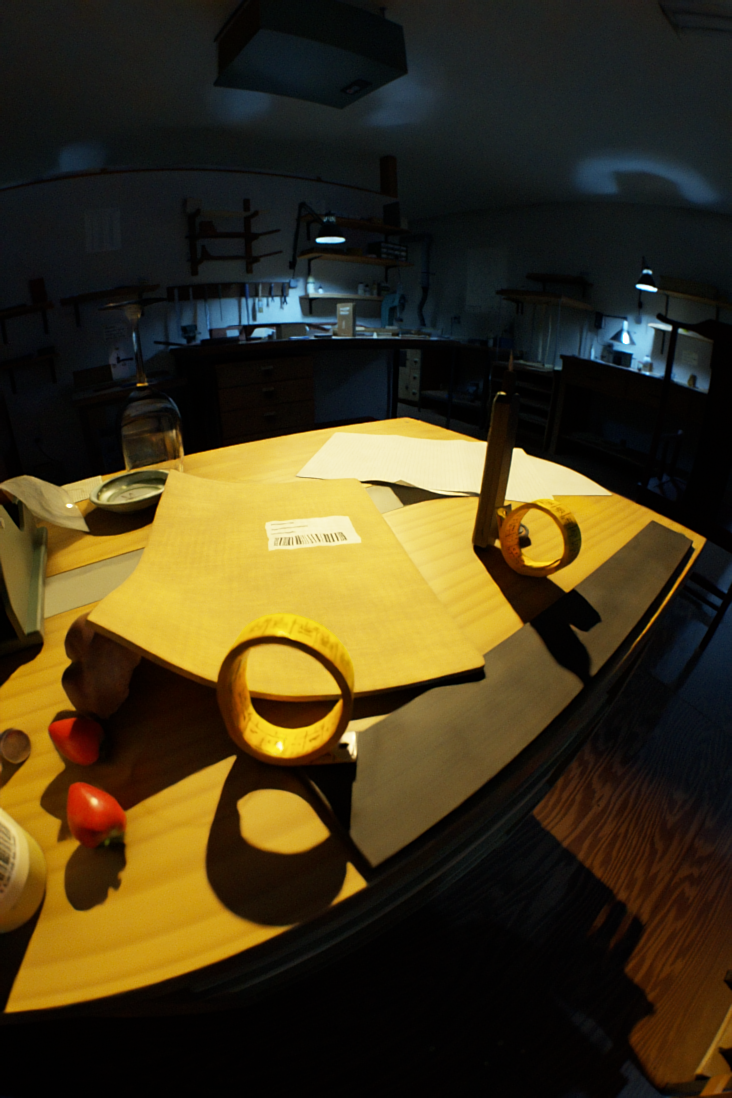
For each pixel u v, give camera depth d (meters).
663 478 1.408
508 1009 0.420
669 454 2.677
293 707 0.200
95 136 1.501
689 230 1.653
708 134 0.603
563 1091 0.210
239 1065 0.370
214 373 1.984
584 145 1.382
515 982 0.468
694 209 1.501
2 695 0.199
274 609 0.260
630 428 2.953
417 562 0.310
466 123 1.552
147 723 0.190
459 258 3.865
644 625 0.230
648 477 1.278
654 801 0.734
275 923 0.112
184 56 0.909
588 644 0.213
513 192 2.614
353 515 0.373
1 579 0.213
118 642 0.170
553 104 1.058
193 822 0.147
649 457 1.246
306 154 2.288
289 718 0.194
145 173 1.678
